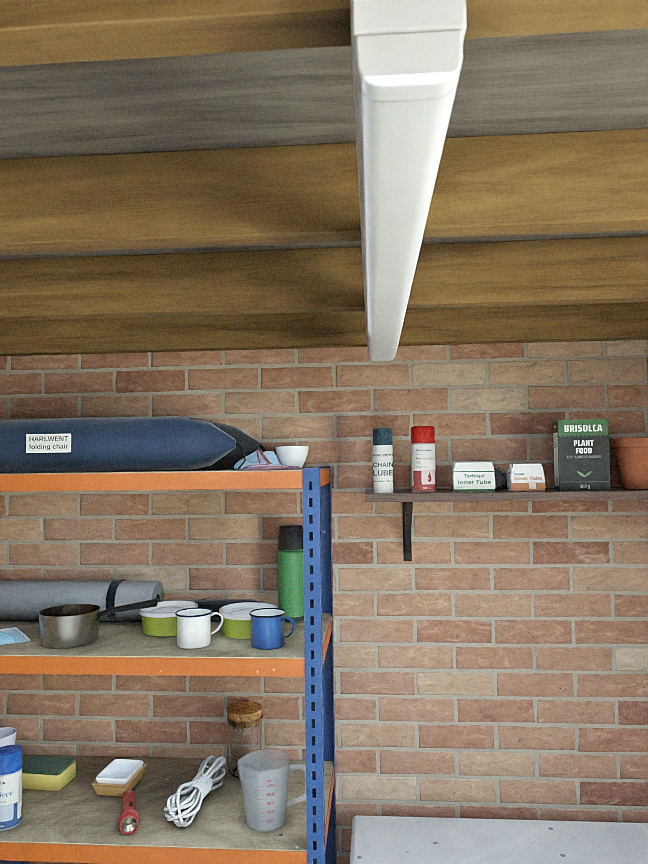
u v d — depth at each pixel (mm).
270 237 932
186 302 1386
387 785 1897
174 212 930
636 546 1876
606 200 886
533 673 1881
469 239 1330
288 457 1828
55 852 1506
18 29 480
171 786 1764
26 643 1635
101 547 1991
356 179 913
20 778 1595
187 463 1597
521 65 743
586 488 1691
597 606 1876
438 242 1346
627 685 1860
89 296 1402
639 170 885
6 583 1872
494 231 920
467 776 1884
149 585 1834
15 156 946
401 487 1935
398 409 1944
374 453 1745
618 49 716
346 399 1956
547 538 1897
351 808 1900
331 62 732
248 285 1377
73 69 739
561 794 1859
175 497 1981
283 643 1577
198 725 1944
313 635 1482
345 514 1944
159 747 1950
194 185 930
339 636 1929
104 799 1700
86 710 1972
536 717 1877
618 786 1849
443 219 901
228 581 1957
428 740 1894
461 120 862
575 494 1658
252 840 1508
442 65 425
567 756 1862
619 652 1865
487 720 1884
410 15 429
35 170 948
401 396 1945
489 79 769
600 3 460
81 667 1521
